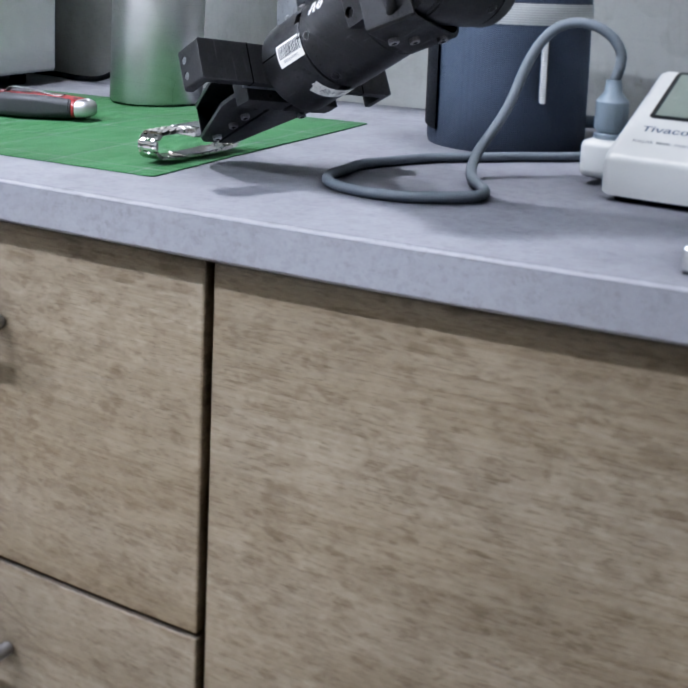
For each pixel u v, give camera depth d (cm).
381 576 60.4
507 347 55.1
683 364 50.4
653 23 96.3
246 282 63.2
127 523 70.1
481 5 58.4
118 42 106.1
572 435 53.7
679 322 48.4
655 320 49.0
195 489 66.8
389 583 60.2
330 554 62.1
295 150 82.9
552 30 72.1
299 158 79.6
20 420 74.2
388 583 60.3
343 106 109.3
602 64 99.2
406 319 58.0
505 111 72.8
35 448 73.8
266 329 62.8
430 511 58.4
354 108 108.0
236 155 79.9
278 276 62.0
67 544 73.3
